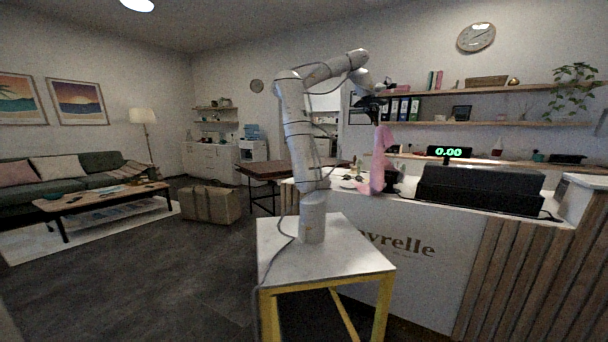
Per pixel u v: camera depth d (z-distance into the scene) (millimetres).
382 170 1019
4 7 2491
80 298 1395
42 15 2720
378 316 742
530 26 2022
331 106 6372
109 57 3301
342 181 1352
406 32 2489
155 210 2797
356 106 1036
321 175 732
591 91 1949
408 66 2566
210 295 1430
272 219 1020
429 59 2452
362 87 912
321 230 806
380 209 1075
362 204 1115
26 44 2661
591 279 766
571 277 791
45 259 1787
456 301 1015
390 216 1060
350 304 1326
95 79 3219
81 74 3092
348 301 1327
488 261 907
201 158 4150
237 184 3979
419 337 1156
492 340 972
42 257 1813
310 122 768
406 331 1185
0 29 2496
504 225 832
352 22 2729
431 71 2308
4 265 1708
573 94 2005
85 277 1584
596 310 782
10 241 2042
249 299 1400
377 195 1090
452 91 2223
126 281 1548
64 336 1147
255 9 2581
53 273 1623
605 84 1740
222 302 1375
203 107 4241
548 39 1990
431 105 2559
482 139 2413
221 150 3814
